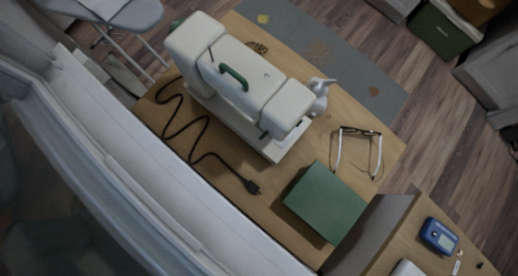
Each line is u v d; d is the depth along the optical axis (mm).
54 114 358
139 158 402
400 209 570
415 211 517
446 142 1420
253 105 399
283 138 454
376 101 1452
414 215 516
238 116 597
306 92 399
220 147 661
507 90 1171
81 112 415
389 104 1450
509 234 1319
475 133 1431
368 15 1559
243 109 449
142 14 535
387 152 659
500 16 1167
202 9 1557
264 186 645
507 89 1166
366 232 642
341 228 574
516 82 1079
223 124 670
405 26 1551
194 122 671
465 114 1452
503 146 1419
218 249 381
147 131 409
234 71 371
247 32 714
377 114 1439
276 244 383
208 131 667
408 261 470
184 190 394
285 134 418
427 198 521
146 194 354
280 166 653
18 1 703
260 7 1552
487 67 1188
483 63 1188
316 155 658
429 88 1477
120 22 532
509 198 1360
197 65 422
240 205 638
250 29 716
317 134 666
